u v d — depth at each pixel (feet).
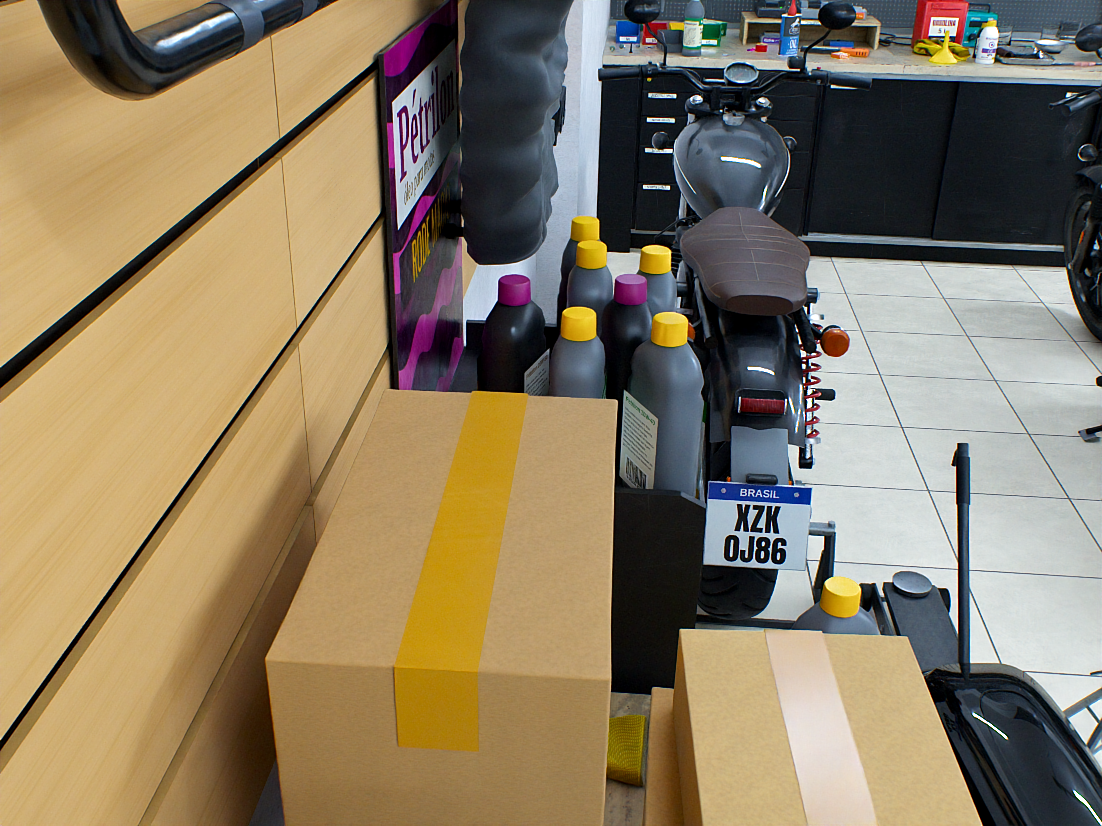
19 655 1.660
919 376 13.436
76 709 1.848
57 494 1.747
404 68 3.954
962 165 16.275
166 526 2.205
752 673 2.949
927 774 2.641
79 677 1.852
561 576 2.391
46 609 1.732
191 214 2.370
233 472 2.539
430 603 2.298
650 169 16.597
